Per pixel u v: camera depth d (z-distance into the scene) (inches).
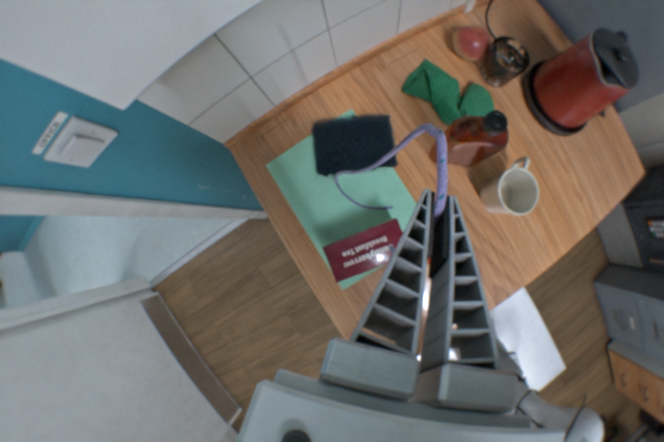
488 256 20.21
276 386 2.21
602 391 47.61
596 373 48.32
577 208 19.11
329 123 21.47
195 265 61.34
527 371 25.49
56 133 10.14
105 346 39.86
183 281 61.78
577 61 13.02
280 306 58.69
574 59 13.26
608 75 14.04
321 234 21.82
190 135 18.93
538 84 17.79
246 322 59.68
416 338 2.96
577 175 19.11
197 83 14.09
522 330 25.75
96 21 3.73
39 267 70.96
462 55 19.27
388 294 3.62
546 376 25.09
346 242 18.61
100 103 10.94
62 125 10.09
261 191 22.49
